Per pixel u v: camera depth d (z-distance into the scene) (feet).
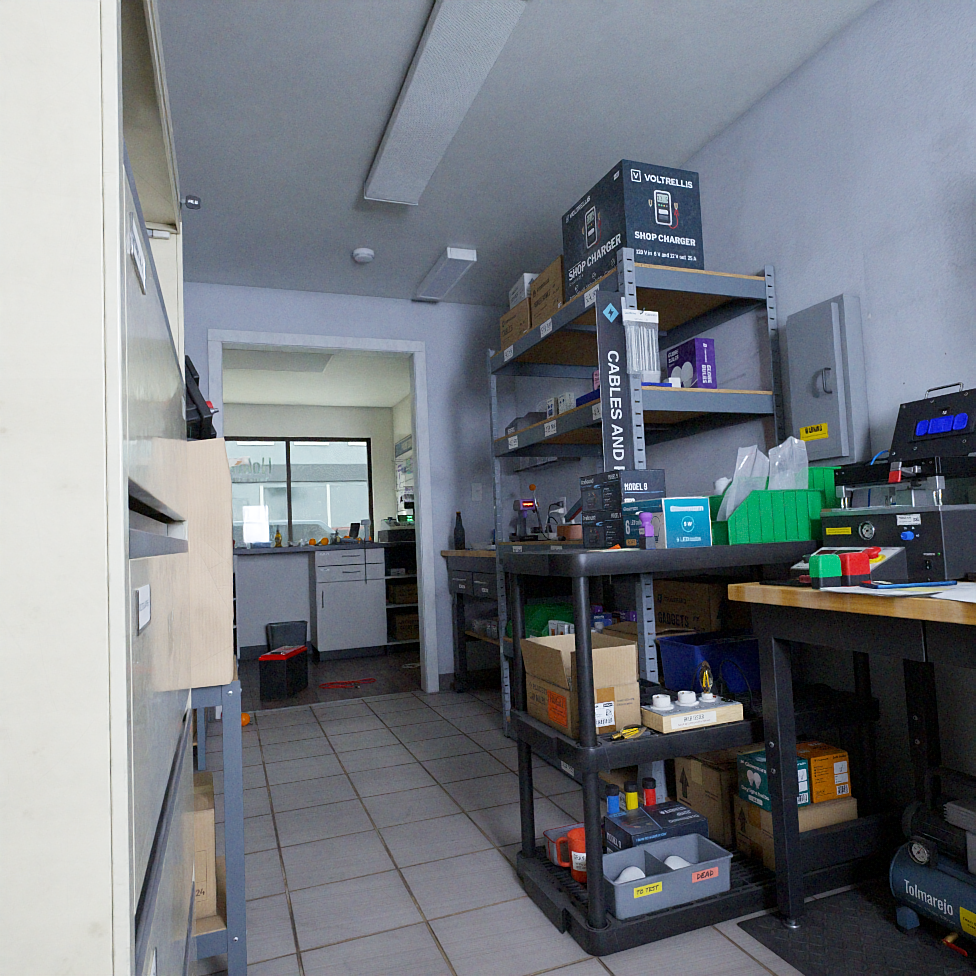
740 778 6.190
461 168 9.459
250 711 13.121
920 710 5.891
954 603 3.898
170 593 2.823
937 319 6.241
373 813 7.958
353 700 13.683
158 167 3.668
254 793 8.769
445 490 14.521
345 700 13.684
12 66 1.536
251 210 10.377
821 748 6.281
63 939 1.458
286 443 24.909
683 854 5.934
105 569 1.533
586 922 5.219
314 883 6.375
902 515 5.216
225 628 4.665
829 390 6.915
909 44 6.436
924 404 6.045
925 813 5.171
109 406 1.557
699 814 6.232
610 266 7.710
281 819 7.902
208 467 4.696
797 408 7.345
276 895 6.186
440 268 12.432
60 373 1.528
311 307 13.804
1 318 1.496
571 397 9.220
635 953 5.108
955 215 6.069
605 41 7.130
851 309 6.933
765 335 8.212
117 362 1.569
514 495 15.062
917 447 5.950
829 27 7.072
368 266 12.685
